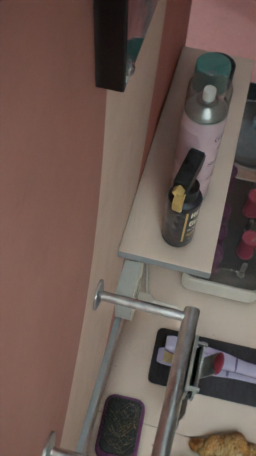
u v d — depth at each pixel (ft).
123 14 1.191
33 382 1.529
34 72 0.935
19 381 1.363
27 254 1.161
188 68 3.458
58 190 1.290
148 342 3.638
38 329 1.432
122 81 1.359
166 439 2.027
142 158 2.869
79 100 1.282
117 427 3.293
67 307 1.768
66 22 1.043
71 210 1.481
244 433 3.344
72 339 2.023
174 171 2.752
